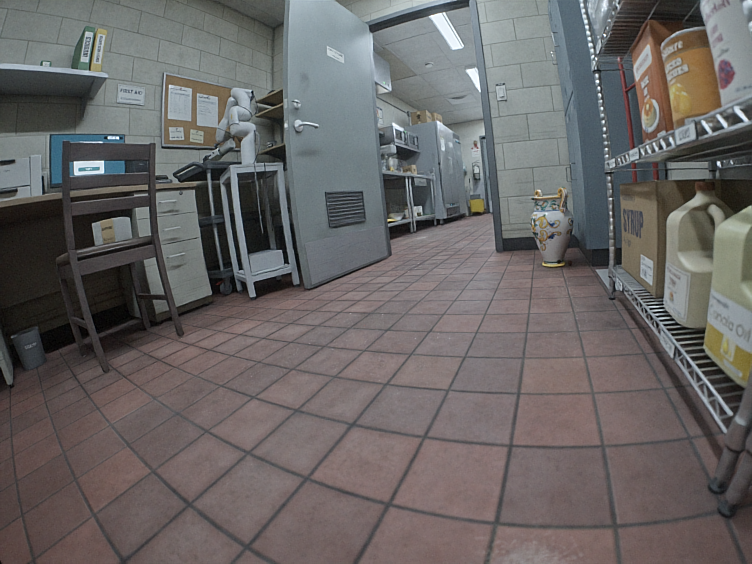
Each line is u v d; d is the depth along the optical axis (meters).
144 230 1.121
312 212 1.748
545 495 0.359
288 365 0.813
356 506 0.359
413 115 5.543
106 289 1.190
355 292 1.586
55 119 0.758
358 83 2.155
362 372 0.769
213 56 1.861
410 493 0.387
